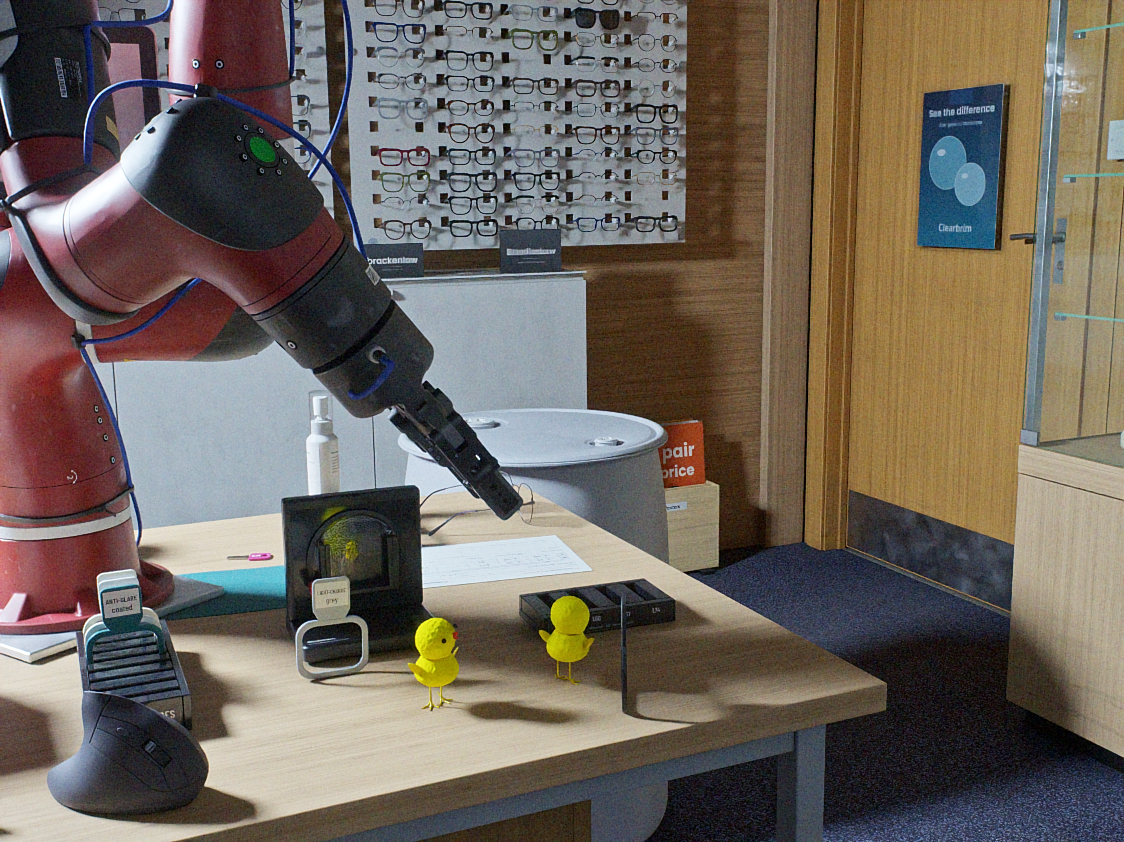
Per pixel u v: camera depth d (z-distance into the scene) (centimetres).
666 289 366.9
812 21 368.6
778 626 115.3
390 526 114.3
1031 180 308.6
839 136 366.3
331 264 77.2
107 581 102.2
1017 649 255.2
